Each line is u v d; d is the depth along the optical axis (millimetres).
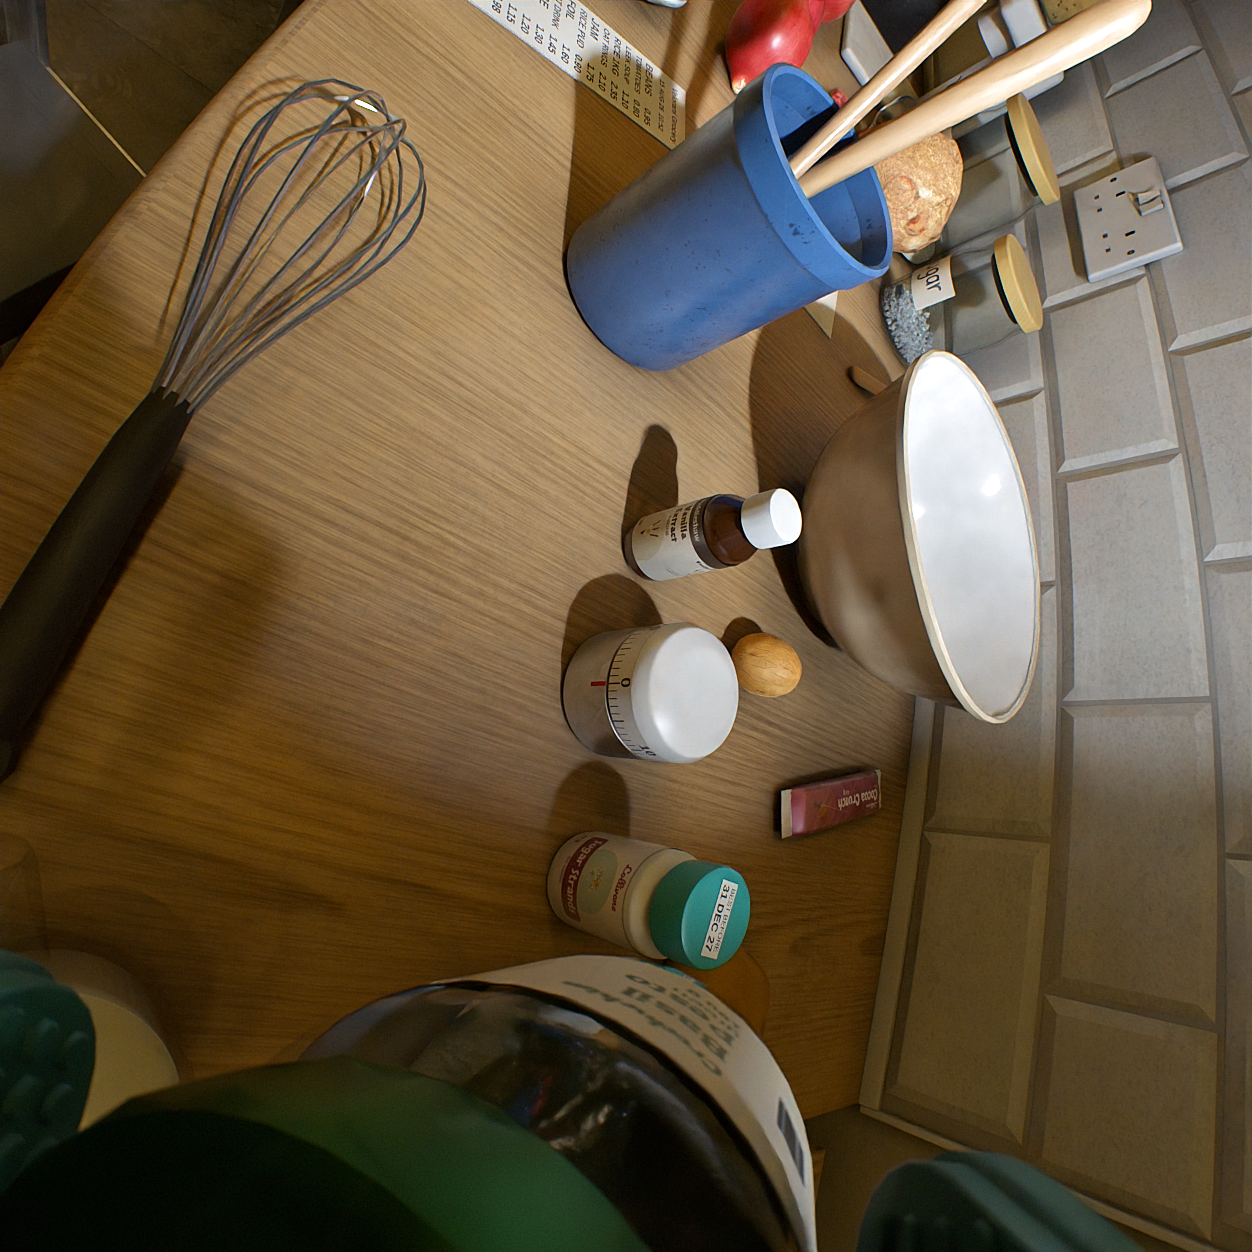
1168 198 519
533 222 321
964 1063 406
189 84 968
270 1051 199
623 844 273
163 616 196
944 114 256
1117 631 446
